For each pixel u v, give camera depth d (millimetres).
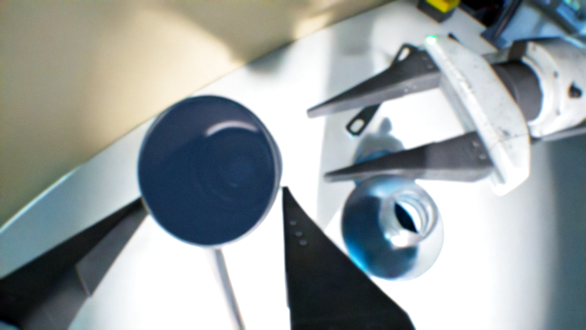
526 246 303
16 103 209
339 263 90
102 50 251
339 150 362
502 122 167
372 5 519
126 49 272
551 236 309
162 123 150
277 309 271
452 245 306
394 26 502
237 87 406
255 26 380
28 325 56
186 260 290
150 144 151
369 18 509
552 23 2216
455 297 276
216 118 195
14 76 190
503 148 160
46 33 190
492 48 504
